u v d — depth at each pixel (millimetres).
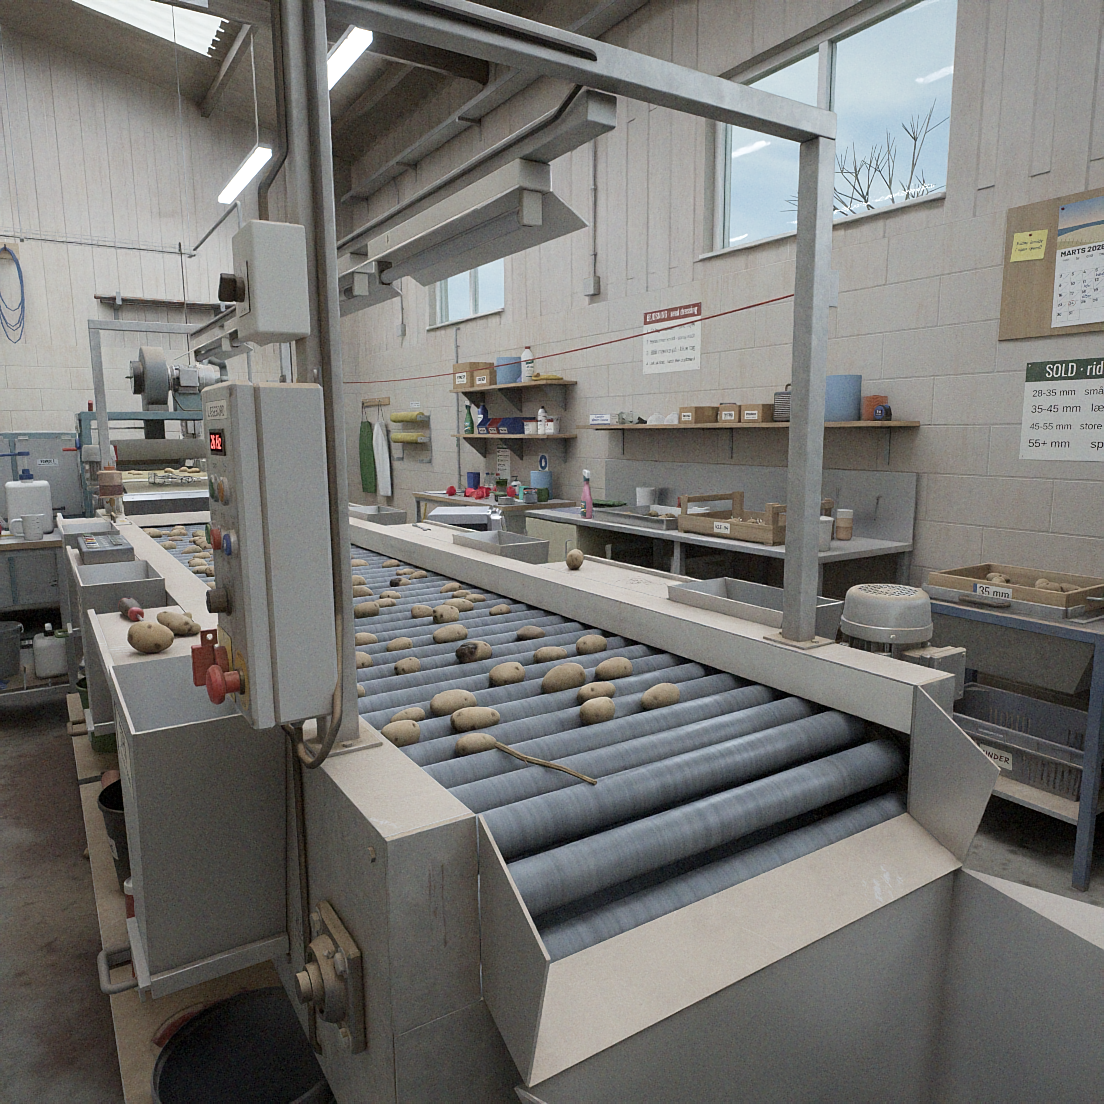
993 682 3251
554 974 838
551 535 4759
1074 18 2798
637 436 5012
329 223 860
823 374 1305
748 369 4197
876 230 3508
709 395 4453
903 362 3456
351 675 937
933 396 3356
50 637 3996
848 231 3633
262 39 6575
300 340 875
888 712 1188
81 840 2817
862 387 3636
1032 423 3032
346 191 8706
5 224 7165
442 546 2536
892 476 3523
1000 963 1016
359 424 9102
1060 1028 924
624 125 4850
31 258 7291
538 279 5794
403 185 7597
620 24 4798
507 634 1767
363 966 819
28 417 7428
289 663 835
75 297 7507
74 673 3958
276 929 1095
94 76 7379
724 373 4343
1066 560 2978
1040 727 2961
